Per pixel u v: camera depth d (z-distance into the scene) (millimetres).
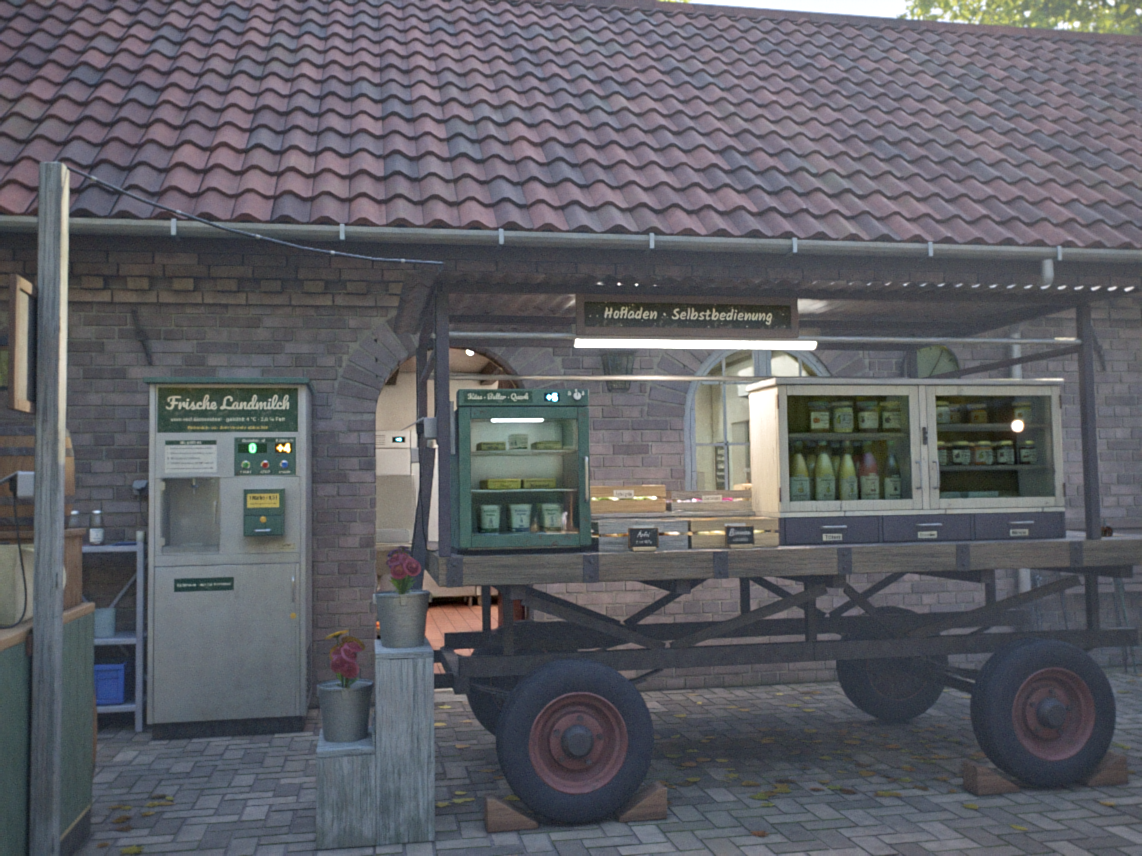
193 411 5652
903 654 4590
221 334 6347
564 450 4126
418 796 3853
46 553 3298
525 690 3980
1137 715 5763
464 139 7244
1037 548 4382
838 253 6607
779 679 6860
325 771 3799
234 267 6311
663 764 4892
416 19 9239
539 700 3977
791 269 6968
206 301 6312
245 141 6857
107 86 7259
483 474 4372
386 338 6525
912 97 9026
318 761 3797
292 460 5725
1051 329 7384
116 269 6188
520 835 3908
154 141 6641
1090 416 4470
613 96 8244
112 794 4541
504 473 4389
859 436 4477
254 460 5689
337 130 7108
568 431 4087
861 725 5615
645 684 6695
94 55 7705
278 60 8052
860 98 8841
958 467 4552
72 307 6199
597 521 4185
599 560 4038
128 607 6157
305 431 5755
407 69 8241
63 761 3643
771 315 4216
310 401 6261
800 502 4372
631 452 6768
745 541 4186
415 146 7103
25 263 6131
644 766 4040
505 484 4092
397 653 3872
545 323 4794
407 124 7434
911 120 8478
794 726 5633
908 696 5687
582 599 6650
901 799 4285
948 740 5251
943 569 4298
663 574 4081
